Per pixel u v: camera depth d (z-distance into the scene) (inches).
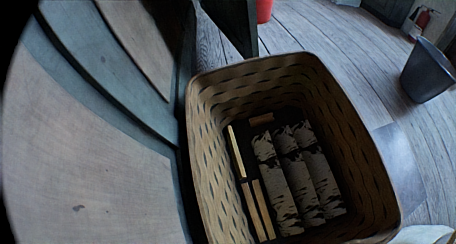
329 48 25.42
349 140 11.88
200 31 29.43
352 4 38.91
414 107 20.52
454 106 21.78
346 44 26.48
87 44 2.24
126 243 3.29
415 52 15.25
